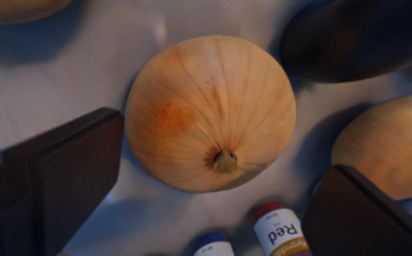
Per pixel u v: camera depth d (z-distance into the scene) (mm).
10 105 120
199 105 82
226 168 91
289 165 192
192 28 121
